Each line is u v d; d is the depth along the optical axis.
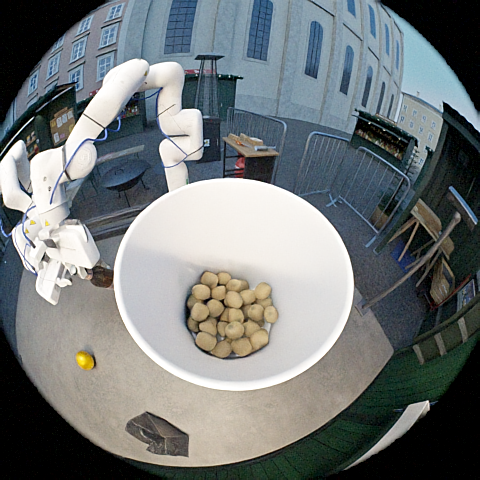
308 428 0.169
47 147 1.193
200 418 0.203
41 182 0.104
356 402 0.438
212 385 0.082
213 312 0.385
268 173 1.601
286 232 0.318
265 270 0.428
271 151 1.513
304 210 0.264
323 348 0.106
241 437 0.162
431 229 1.067
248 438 0.159
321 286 0.225
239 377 0.103
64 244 0.171
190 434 0.151
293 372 0.092
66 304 0.320
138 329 0.108
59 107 0.974
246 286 0.480
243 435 0.168
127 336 0.339
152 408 0.191
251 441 0.150
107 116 0.214
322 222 0.236
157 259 0.256
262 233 0.361
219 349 0.304
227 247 0.412
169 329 0.218
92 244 0.203
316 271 0.252
